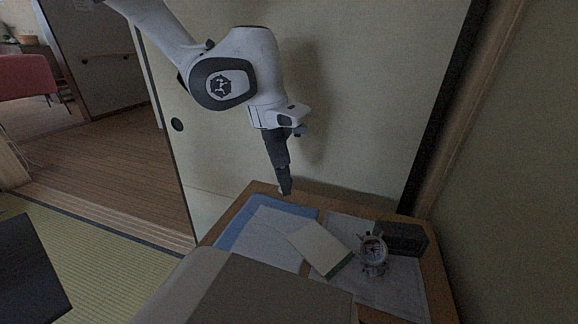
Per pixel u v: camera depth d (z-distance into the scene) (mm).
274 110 413
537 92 324
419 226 475
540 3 354
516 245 308
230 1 564
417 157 593
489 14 449
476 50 475
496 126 405
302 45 557
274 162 457
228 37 366
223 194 931
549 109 297
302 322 113
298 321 113
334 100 596
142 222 1465
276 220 555
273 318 114
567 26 294
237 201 615
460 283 421
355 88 564
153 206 1592
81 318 977
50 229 1390
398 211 690
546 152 289
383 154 622
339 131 632
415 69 503
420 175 687
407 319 372
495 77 439
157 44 398
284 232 523
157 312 117
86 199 1635
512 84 383
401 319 373
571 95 269
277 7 536
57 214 1500
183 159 909
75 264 1194
